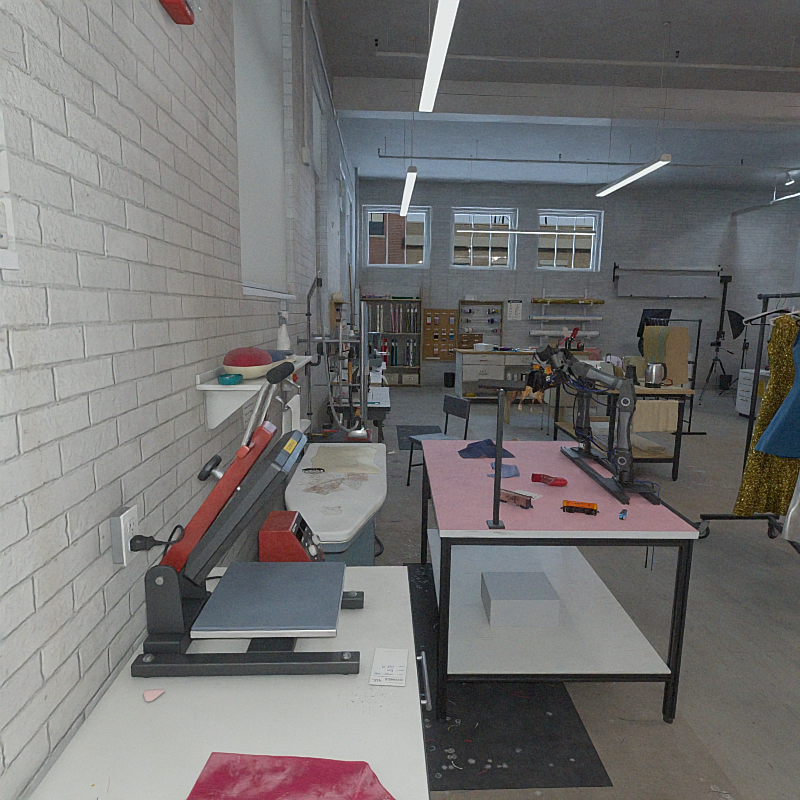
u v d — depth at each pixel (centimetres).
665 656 257.8
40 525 92.7
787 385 339.3
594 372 242.7
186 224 160.2
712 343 984.2
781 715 220.9
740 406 866.9
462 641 228.6
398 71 597.8
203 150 174.7
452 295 1146.5
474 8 471.0
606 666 213.9
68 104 99.9
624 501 228.3
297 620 116.7
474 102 623.7
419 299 1111.3
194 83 165.9
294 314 357.4
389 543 377.6
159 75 140.1
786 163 933.6
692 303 1172.1
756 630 280.3
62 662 99.4
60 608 98.7
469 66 582.8
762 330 368.3
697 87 627.3
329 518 183.9
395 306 1143.5
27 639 89.5
